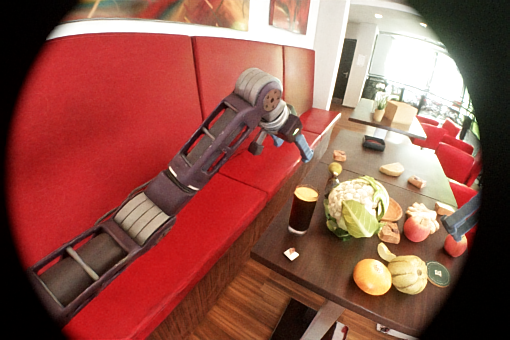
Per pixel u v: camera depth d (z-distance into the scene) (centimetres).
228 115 34.9
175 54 109.6
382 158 110.7
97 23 79.7
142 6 88.9
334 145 122.0
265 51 186.5
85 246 27.2
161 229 33.6
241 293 148.5
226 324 129.4
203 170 36.8
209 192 132.7
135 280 80.1
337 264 53.3
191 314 114.1
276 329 126.8
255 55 174.1
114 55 83.3
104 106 85.0
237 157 176.2
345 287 47.6
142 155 106.2
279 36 219.5
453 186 100.3
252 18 170.1
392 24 480.9
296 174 222.3
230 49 146.1
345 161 104.8
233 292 148.8
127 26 91.7
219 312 135.9
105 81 82.9
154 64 100.5
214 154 36.0
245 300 144.1
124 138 96.0
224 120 34.9
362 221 51.4
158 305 72.9
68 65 69.2
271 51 195.8
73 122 75.9
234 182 143.9
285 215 68.8
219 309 137.7
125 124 95.0
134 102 96.4
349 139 132.2
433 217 66.2
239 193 133.3
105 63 81.0
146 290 76.9
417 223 57.5
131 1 83.6
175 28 114.4
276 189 149.0
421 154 120.0
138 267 85.2
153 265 86.6
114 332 62.4
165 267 86.2
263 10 178.9
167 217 35.0
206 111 139.8
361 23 550.4
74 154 78.7
